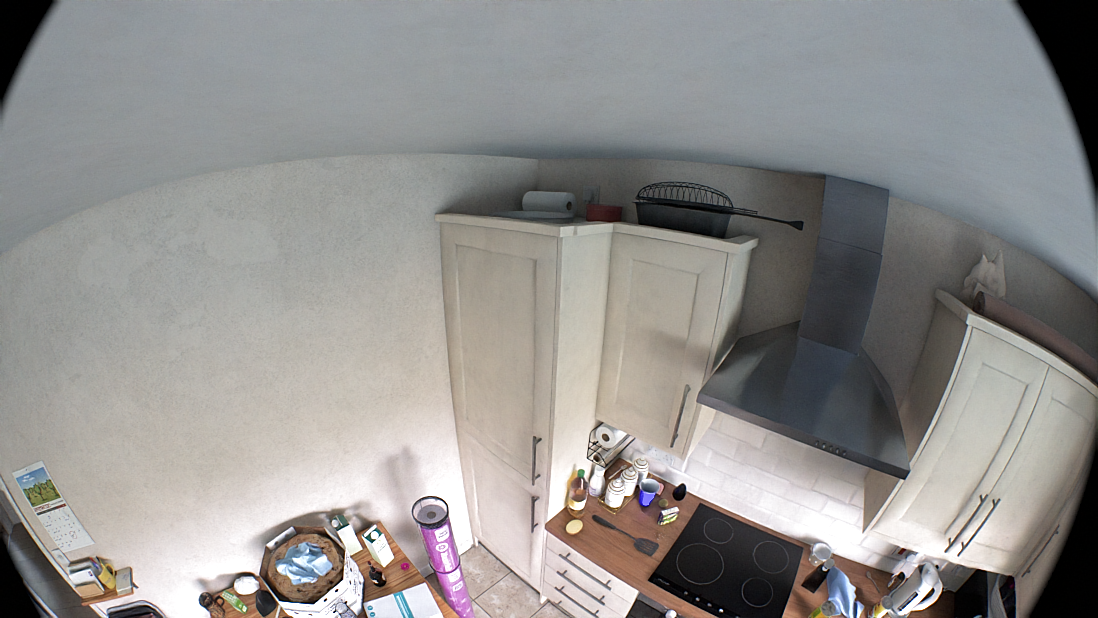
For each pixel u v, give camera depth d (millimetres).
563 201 1450
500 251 1179
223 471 909
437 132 768
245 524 983
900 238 711
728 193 1129
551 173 1670
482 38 244
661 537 1291
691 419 1109
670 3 161
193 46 116
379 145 898
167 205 627
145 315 636
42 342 275
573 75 351
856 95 200
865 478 885
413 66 301
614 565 1180
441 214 1349
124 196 494
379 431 1434
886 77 138
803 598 843
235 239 839
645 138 787
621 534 1326
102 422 502
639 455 1706
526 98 469
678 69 288
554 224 1005
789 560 1034
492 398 1449
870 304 718
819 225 921
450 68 320
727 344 1132
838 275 778
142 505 610
